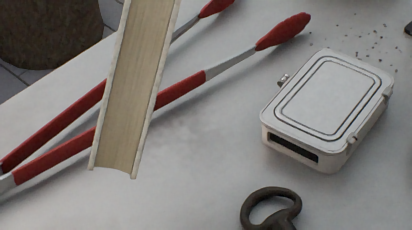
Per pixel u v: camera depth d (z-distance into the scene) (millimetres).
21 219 619
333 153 622
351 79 685
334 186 635
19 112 711
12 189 642
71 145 650
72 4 1974
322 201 624
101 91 704
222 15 809
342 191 631
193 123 694
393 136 674
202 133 684
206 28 794
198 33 788
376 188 632
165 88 729
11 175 624
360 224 605
